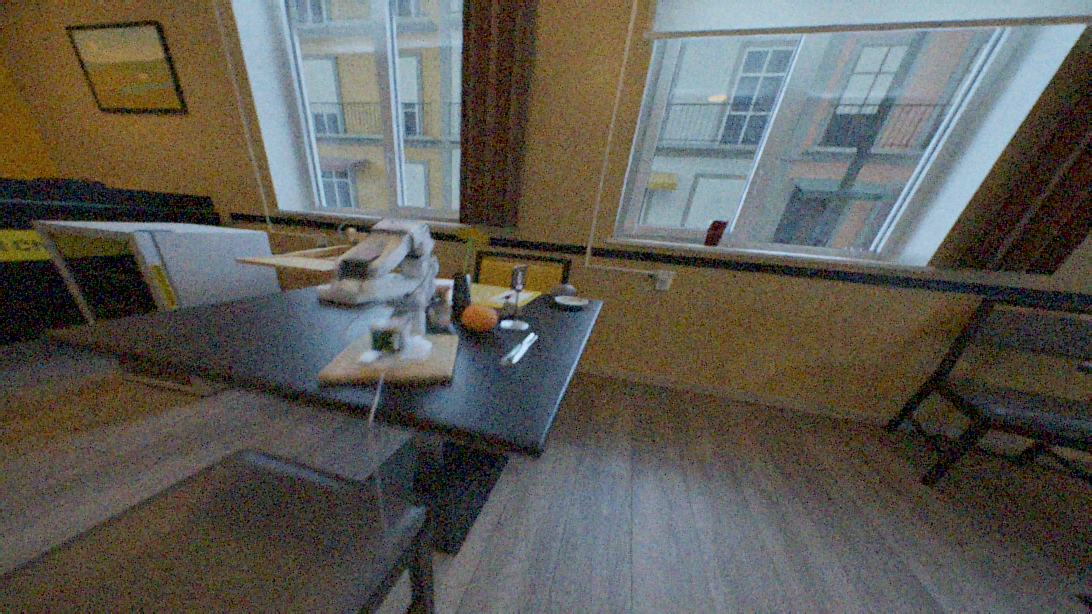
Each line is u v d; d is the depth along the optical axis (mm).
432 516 918
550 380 474
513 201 1572
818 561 897
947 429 1575
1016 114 1142
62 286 1596
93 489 929
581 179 1543
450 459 1141
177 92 1870
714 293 1603
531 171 1584
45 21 1918
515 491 1046
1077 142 1031
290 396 401
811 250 1612
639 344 1812
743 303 1588
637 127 1475
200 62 1781
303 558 431
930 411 1576
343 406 383
